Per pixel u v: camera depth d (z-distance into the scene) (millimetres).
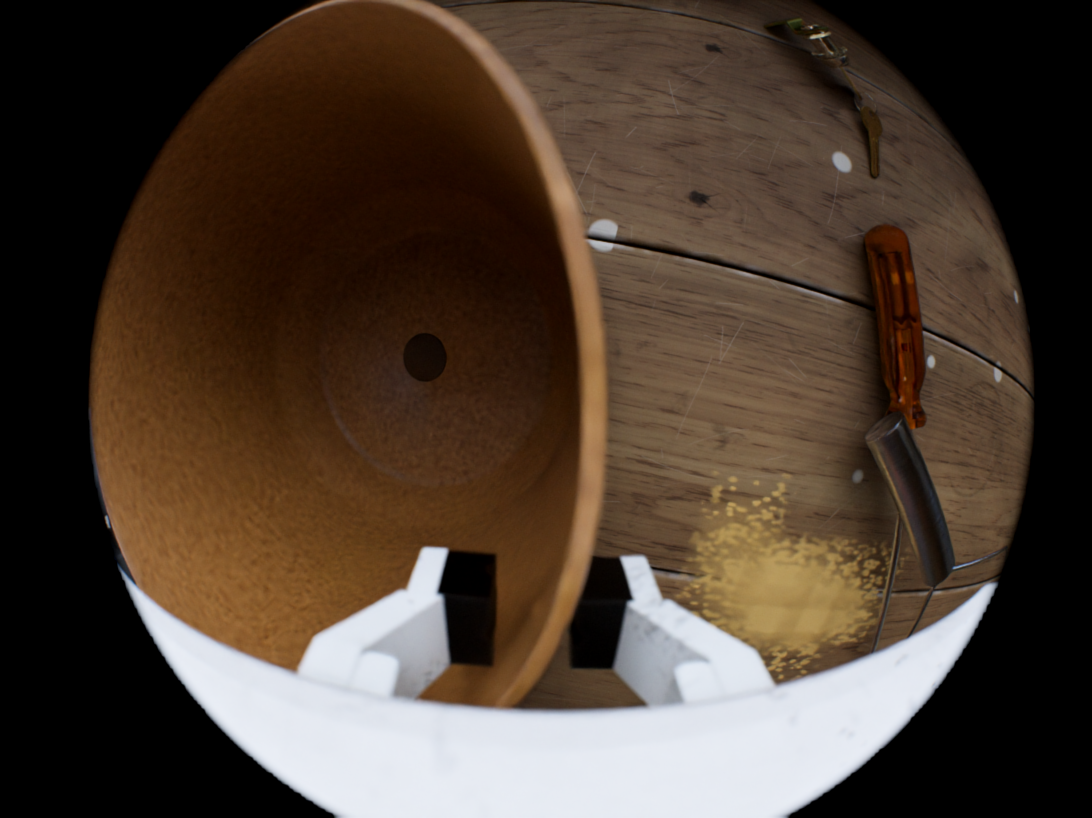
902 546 205
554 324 206
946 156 164
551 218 102
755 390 209
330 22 60
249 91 83
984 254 170
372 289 222
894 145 175
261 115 101
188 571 117
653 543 225
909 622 209
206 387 163
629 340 214
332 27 63
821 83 177
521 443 221
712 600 225
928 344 190
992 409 184
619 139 201
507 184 138
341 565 171
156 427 131
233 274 163
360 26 63
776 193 193
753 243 199
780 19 171
